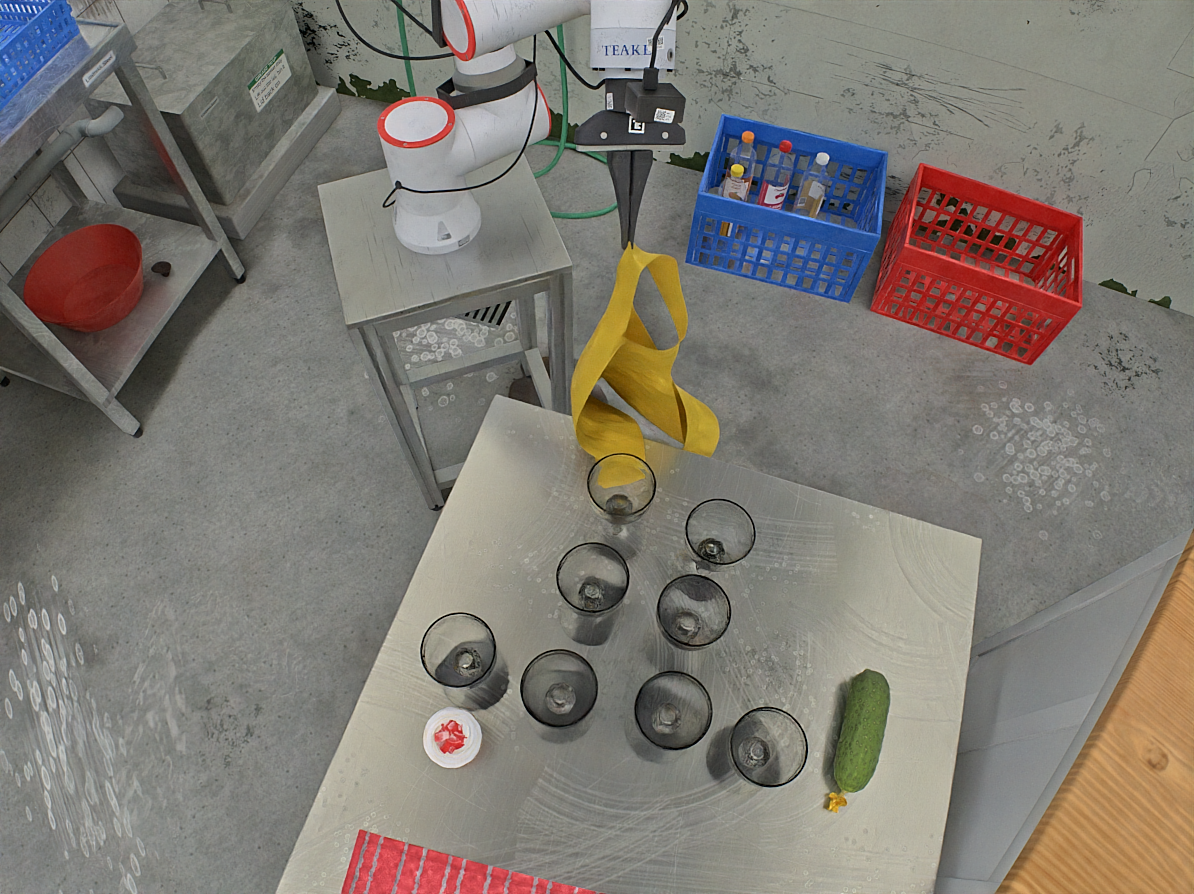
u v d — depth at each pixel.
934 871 0.765
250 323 2.101
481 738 0.803
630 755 0.830
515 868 0.771
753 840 0.785
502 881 0.761
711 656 0.884
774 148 2.231
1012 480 1.880
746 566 0.938
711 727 0.844
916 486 1.871
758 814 0.799
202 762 1.539
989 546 1.793
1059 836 0.689
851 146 2.078
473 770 0.820
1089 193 1.959
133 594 1.716
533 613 0.908
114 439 1.918
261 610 1.706
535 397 1.988
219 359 2.042
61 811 1.472
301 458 1.897
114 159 2.212
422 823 0.792
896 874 0.765
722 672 0.875
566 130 2.270
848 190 2.223
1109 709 0.759
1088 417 1.974
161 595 1.717
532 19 0.676
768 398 1.992
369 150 2.446
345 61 2.460
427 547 0.947
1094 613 1.044
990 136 1.935
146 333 1.846
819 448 1.921
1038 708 0.984
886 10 1.745
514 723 0.846
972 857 0.825
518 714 0.851
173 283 1.925
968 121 1.923
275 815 1.493
